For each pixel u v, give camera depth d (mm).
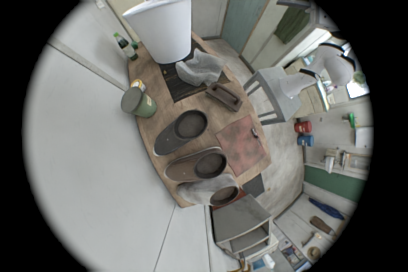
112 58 194
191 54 331
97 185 78
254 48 805
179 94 322
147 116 301
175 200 319
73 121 61
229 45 1249
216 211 608
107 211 65
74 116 63
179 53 283
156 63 330
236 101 263
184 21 139
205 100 322
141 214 133
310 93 518
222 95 286
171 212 240
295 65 535
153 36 158
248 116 319
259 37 582
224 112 321
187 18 133
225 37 1115
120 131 212
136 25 96
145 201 176
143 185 209
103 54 133
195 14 590
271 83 322
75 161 52
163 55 267
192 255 121
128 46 225
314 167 819
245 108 322
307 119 905
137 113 240
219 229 393
